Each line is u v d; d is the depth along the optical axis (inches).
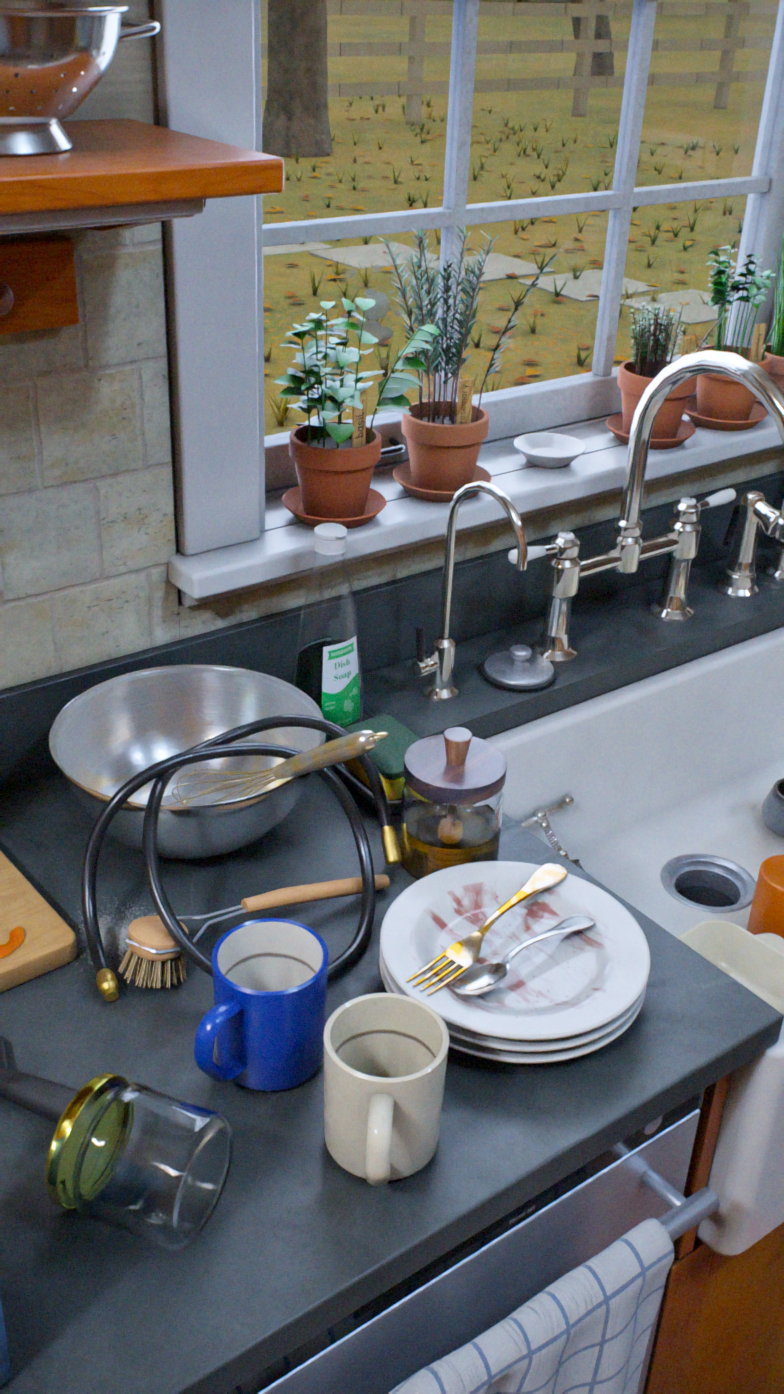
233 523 51.89
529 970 41.09
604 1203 41.53
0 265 42.05
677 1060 39.59
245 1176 35.35
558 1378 38.97
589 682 60.29
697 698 64.41
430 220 56.58
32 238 42.85
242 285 47.84
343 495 53.66
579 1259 42.09
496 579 62.24
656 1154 42.33
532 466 61.71
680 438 63.71
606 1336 39.26
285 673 56.74
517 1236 38.97
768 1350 57.68
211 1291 32.36
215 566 50.65
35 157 35.64
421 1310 37.34
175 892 45.60
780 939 56.45
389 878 46.70
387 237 53.21
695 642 64.00
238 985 36.14
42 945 41.71
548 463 60.93
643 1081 38.81
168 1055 39.02
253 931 38.56
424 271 54.69
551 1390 38.79
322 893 44.29
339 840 48.55
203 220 45.90
